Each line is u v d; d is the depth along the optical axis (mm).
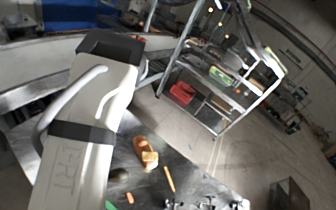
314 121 9107
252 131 2869
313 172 2987
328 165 4512
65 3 1997
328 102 7774
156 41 1634
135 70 117
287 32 7534
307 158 3519
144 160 507
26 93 413
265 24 8127
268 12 7566
